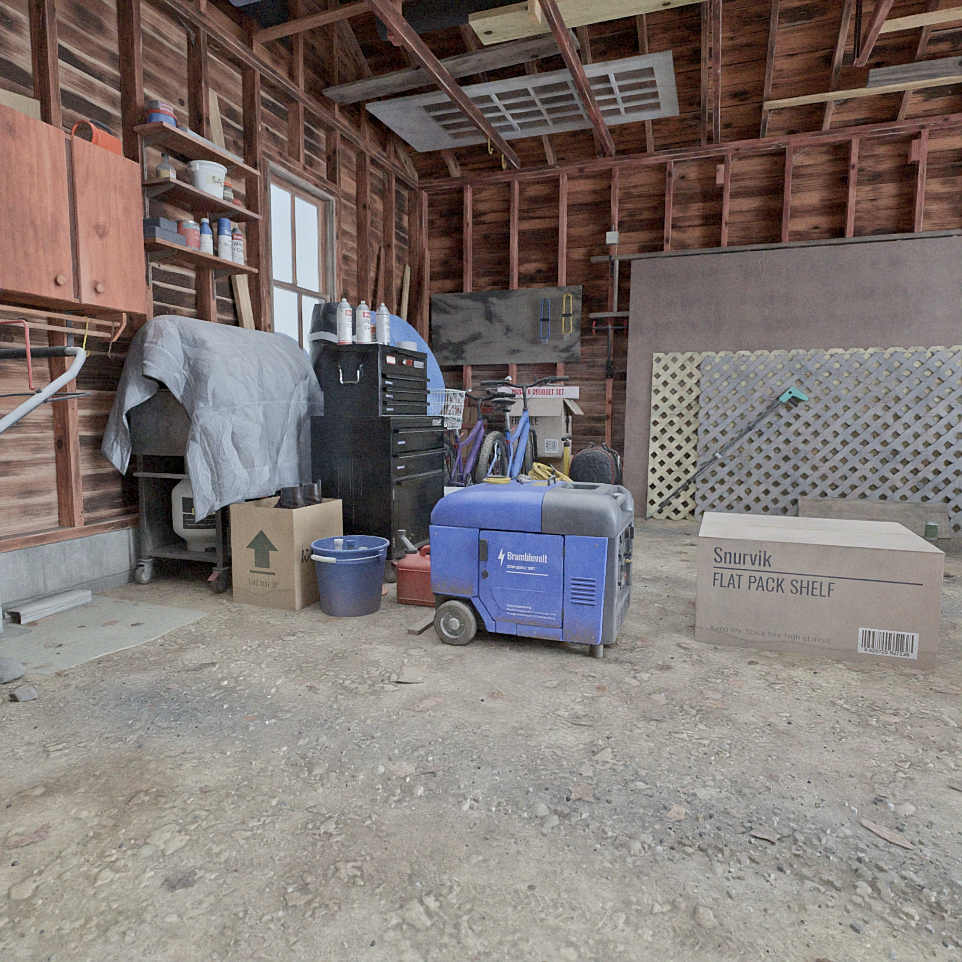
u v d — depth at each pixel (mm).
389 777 1373
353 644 2170
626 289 5121
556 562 2016
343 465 2917
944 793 1336
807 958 927
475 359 5475
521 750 1500
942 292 4249
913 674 1944
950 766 1432
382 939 954
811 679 1903
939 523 4124
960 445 4166
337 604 2449
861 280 4405
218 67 3444
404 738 1552
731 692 1810
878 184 4484
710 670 1964
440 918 997
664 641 2213
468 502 2100
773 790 1343
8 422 1563
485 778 1385
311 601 2618
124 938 954
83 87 2729
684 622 2419
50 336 2617
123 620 2402
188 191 2968
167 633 2272
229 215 3261
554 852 1149
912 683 1880
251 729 1590
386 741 1539
